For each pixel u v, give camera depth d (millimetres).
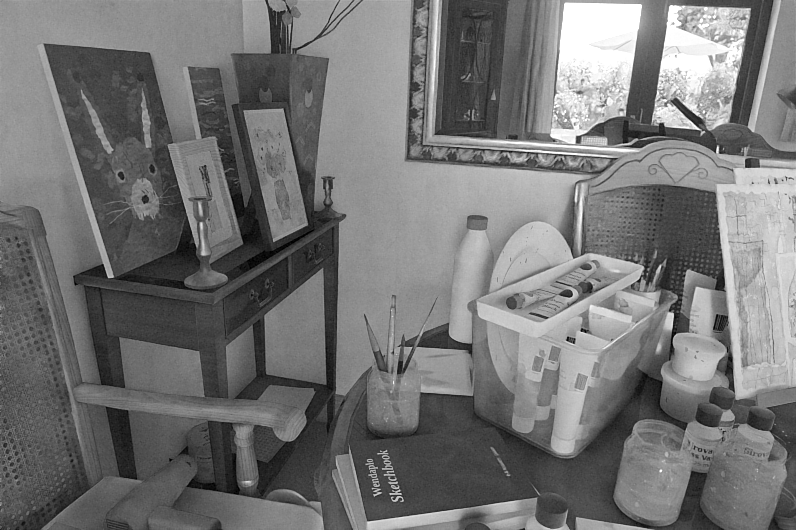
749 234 777
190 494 970
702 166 1323
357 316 1842
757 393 761
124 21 1166
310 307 1877
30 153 981
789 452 719
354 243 1763
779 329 782
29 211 897
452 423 766
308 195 1611
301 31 1600
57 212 1057
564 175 1538
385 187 1681
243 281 1117
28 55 950
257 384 1877
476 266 955
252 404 969
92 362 1194
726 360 875
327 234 1626
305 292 1864
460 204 1638
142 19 1219
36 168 997
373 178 1682
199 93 1423
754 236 780
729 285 759
